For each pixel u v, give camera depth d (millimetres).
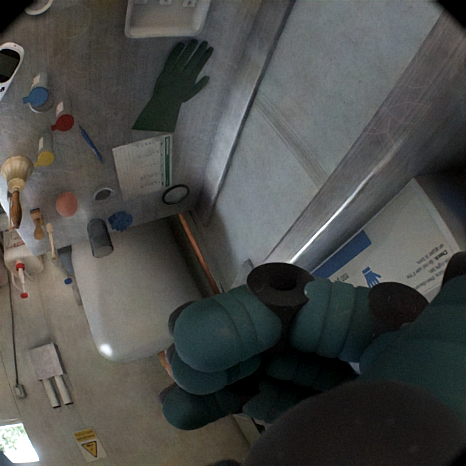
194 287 1078
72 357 1429
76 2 249
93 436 1211
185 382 56
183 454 1317
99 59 373
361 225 199
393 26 235
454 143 138
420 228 159
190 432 1408
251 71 501
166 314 893
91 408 1307
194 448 1357
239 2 382
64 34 290
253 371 64
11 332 1342
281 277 57
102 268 924
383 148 108
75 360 1426
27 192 529
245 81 529
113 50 372
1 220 1226
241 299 52
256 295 53
